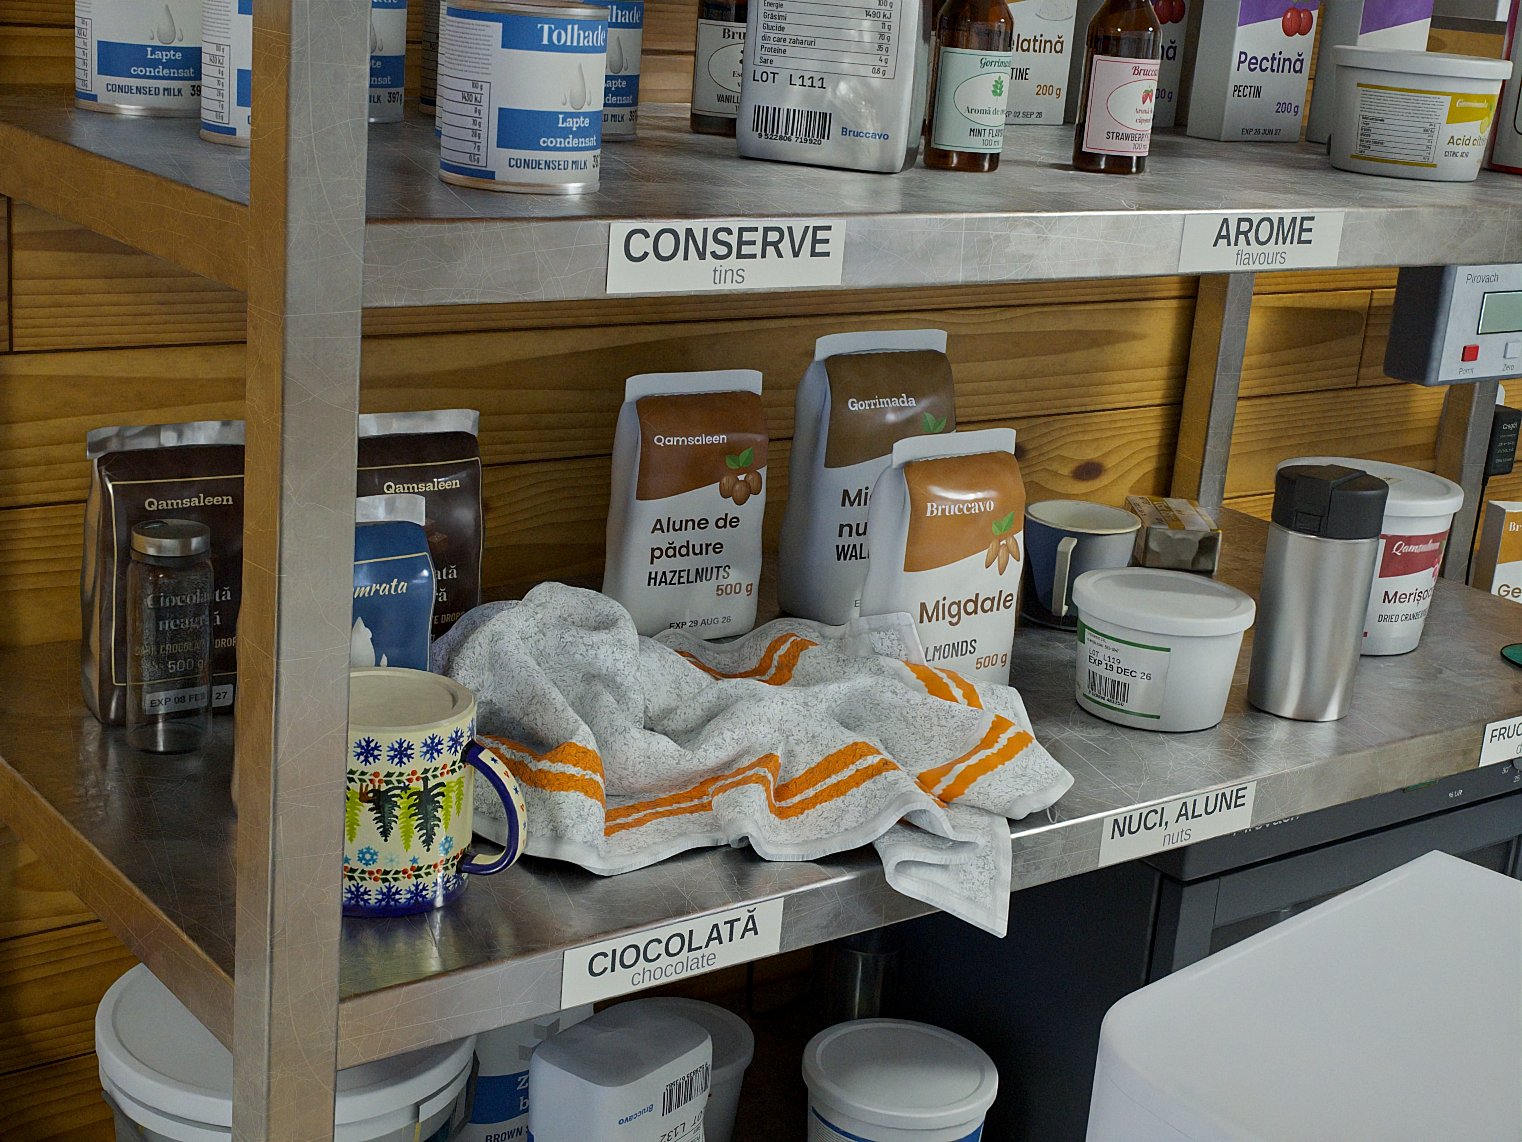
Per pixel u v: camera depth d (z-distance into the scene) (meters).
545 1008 1.038
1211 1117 0.918
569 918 1.063
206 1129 1.240
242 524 1.258
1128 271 1.144
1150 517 1.773
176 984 1.025
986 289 1.801
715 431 1.447
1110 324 1.901
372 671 1.094
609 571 1.473
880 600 1.348
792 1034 1.766
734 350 1.661
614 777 1.185
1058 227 1.104
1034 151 1.415
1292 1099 0.940
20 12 1.279
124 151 1.018
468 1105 1.343
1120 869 1.476
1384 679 1.533
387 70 1.239
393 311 1.478
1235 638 1.386
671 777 1.181
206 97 1.082
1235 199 1.224
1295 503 1.401
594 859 1.106
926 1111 1.434
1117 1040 0.976
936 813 1.142
